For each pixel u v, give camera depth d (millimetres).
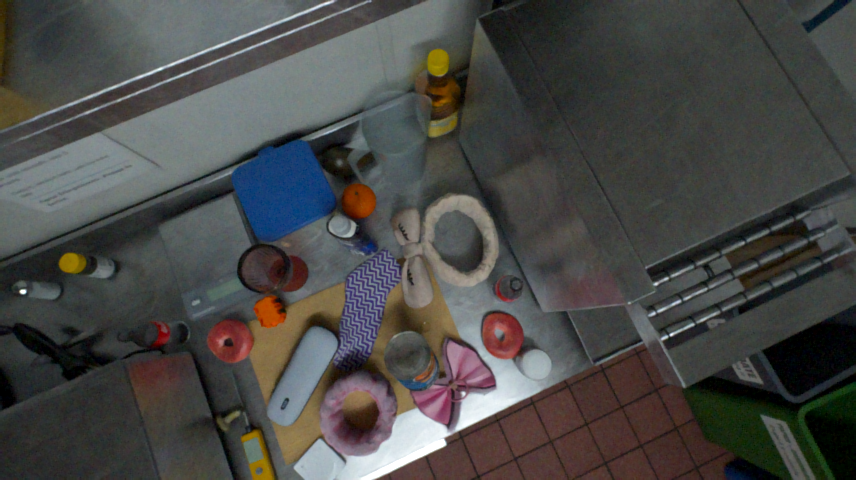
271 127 857
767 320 569
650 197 534
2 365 910
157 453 684
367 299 918
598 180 539
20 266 891
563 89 561
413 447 875
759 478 1522
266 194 825
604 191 537
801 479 1238
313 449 862
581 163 543
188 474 732
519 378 898
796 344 1432
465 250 949
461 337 914
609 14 581
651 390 1749
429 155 990
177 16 280
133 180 826
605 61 568
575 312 875
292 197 823
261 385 895
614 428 1724
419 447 875
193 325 923
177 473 708
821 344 1355
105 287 939
